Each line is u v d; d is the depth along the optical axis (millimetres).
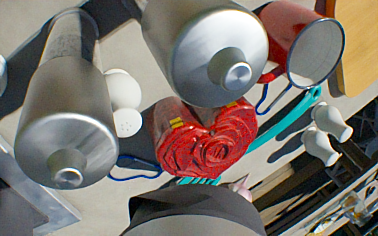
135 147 359
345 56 369
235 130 300
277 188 1870
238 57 99
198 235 81
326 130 427
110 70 275
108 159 118
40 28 224
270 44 274
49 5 215
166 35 104
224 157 319
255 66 114
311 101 414
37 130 96
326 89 433
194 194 111
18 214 292
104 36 254
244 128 313
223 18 96
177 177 431
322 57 299
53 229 383
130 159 370
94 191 384
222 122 292
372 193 1642
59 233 419
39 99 105
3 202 282
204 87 111
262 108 402
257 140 419
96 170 119
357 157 1578
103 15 240
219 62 100
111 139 113
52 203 347
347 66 386
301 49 327
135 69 289
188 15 97
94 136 108
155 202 132
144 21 134
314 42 309
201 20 94
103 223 442
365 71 413
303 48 325
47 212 354
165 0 119
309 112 454
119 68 281
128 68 285
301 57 323
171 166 307
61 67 126
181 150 296
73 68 128
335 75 419
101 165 118
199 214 93
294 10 259
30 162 103
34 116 96
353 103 496
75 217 382
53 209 355
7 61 228
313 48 311
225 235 83
